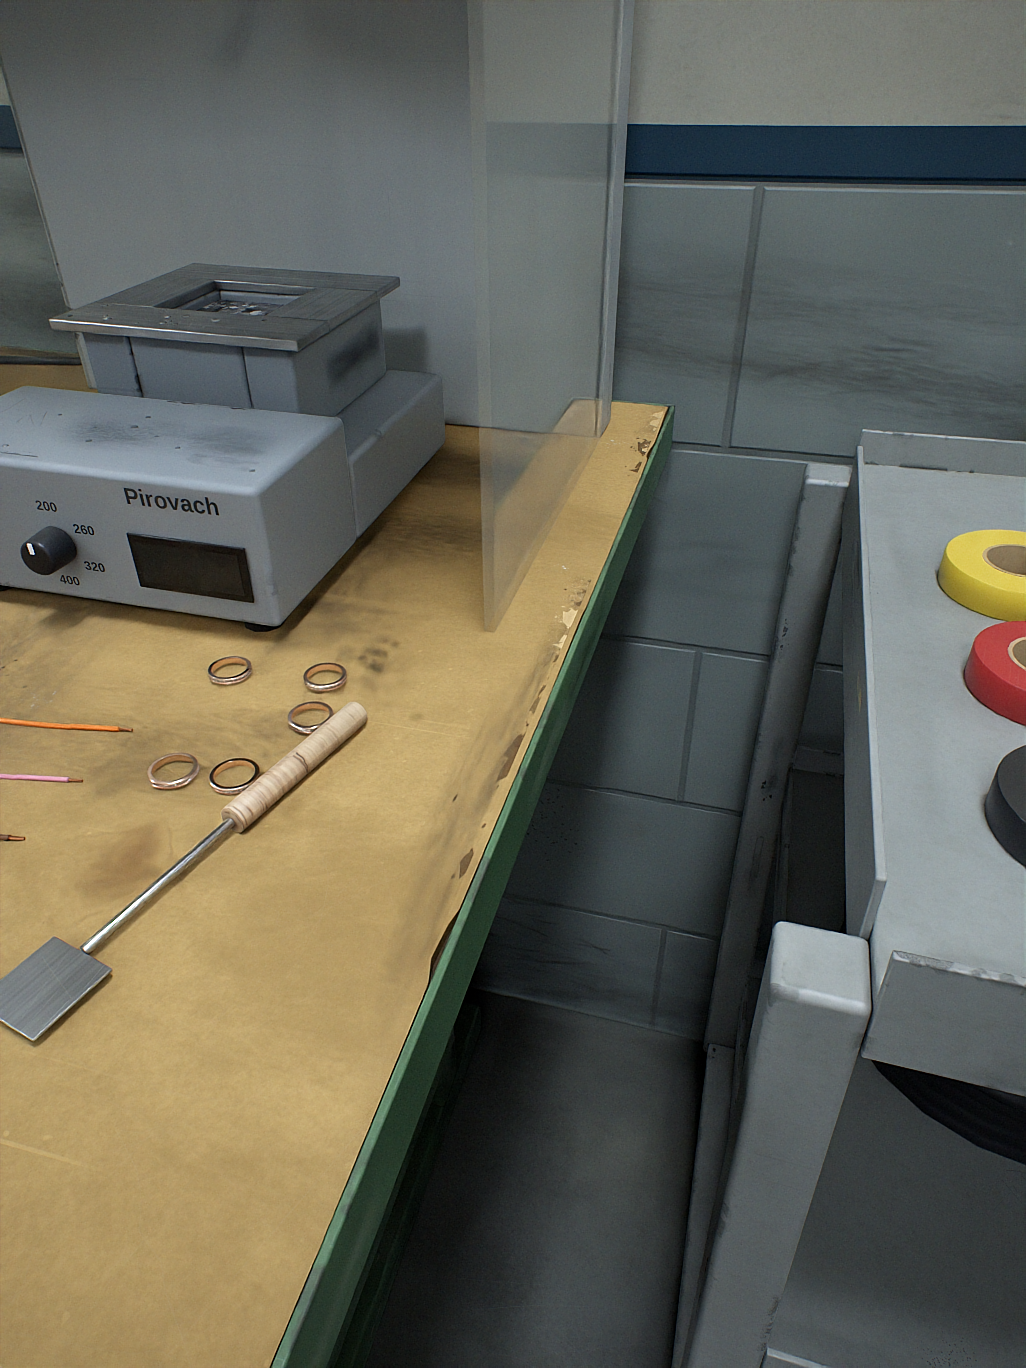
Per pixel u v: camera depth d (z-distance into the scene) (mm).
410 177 648
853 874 398
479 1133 1168
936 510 653
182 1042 298
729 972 1025
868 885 358
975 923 360
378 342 627
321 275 623
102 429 496
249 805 372
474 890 347
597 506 617
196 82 653
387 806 385
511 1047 1263
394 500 627
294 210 682
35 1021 300
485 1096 1207
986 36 628
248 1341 233
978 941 353
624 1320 1006
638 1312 1012
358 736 423
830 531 725
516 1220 1086
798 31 651
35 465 462
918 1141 602
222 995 312
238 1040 299
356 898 345
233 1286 242
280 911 341
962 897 371
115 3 640
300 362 530
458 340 701
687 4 659
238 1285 243
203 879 354
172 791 394
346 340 581
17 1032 302
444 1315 1011
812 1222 563
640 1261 1051
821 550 735
